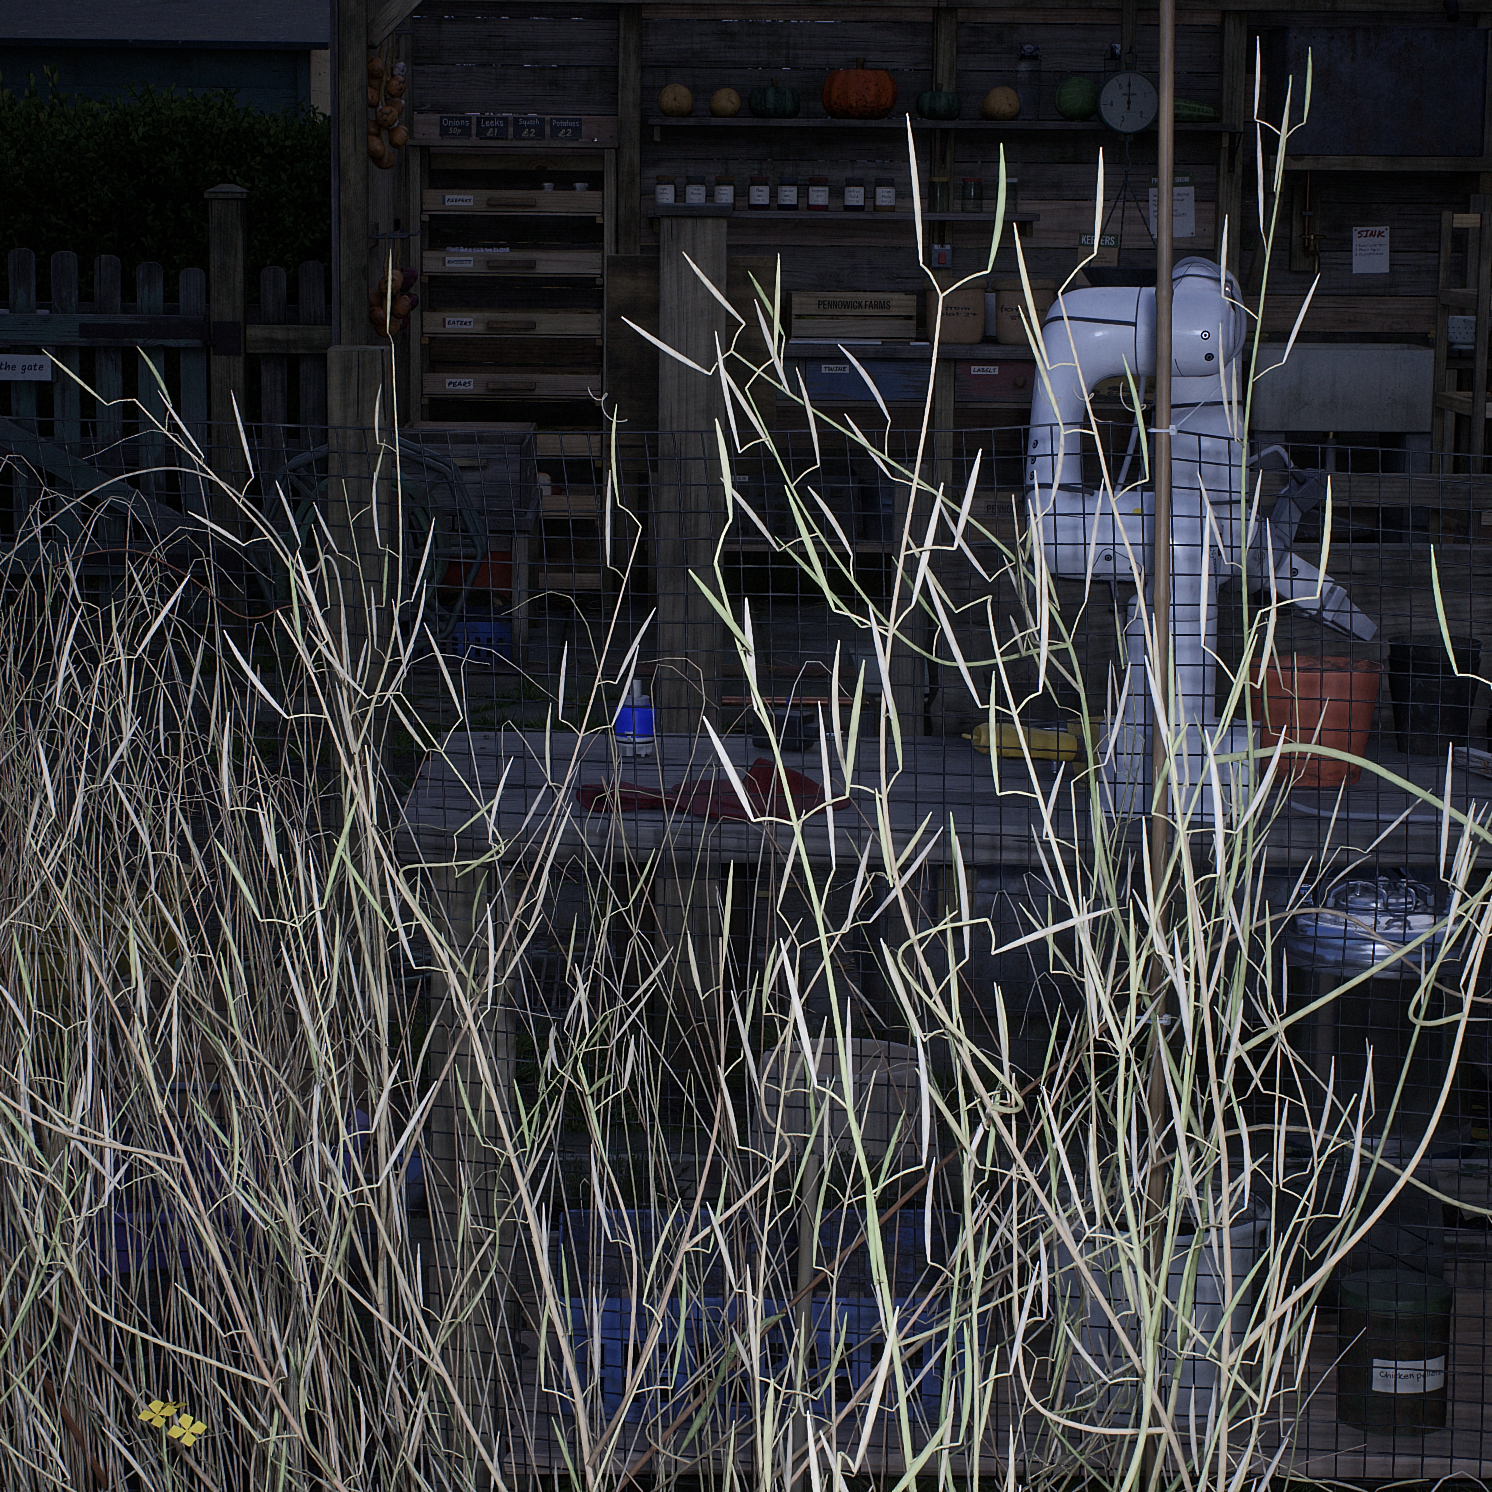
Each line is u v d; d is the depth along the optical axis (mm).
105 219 12541
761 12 12133
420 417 11735
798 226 12241
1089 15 12157
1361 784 3517
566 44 12136
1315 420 11806
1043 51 12171
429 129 12169
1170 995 5642
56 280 10736
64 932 5758
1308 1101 5102
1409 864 3275
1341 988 1401
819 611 11978
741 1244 2370
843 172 12218
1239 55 12112
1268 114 12048
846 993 6369
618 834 3254
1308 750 1401
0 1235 2094
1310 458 12394
